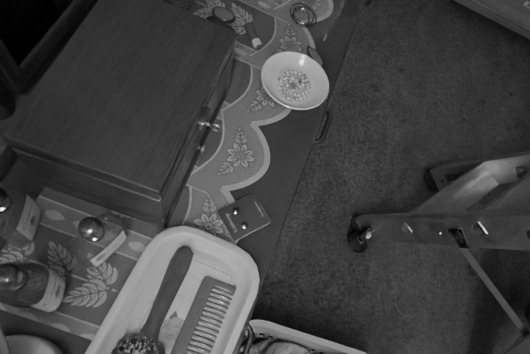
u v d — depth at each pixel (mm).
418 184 1582
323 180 1470
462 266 1507
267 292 1272
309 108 624
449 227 1020
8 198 409
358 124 1603
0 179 486
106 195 462
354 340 1296
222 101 605
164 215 479
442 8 2003
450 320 1415
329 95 680
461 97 1819
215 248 522
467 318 1436
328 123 737
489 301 1486
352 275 1372
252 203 566
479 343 1415
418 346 1348
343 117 1594
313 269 1341
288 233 1361
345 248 1400
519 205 983
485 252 1558
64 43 540
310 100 649
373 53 1762
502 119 1844
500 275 1540
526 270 1583
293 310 1275
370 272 1394
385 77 1732
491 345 1425
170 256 509
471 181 1282
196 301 495
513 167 1240
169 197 469
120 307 461
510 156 1231
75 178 439
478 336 1423
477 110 1818
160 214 471
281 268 1312
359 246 1352
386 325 1343
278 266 1312
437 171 1509
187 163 503
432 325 1389
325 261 1363
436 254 1493
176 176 465
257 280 515
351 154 1543
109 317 454
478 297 1479
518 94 1935
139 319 473
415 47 1850
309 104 638
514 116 1873
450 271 1484
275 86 642
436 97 1775
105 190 447
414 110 1712
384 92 1700
